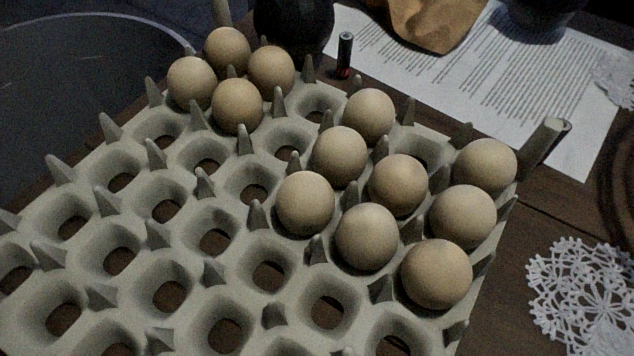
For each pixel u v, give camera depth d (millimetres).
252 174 331
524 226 321
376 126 316
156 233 269
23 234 287
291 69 353
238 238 287
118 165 337
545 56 439
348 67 402
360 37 454
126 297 263
